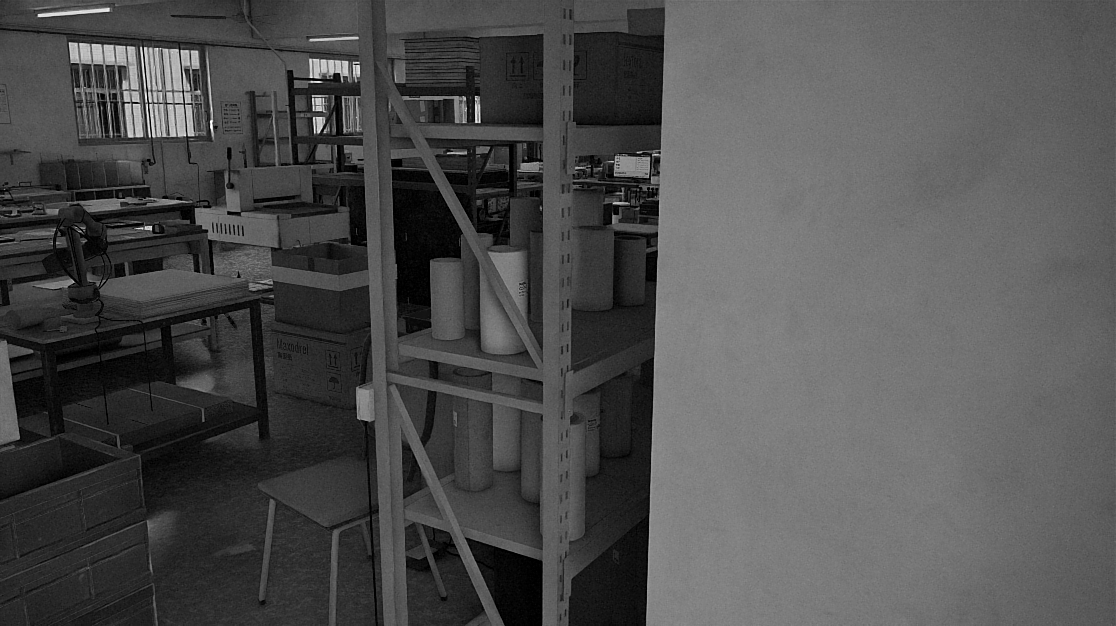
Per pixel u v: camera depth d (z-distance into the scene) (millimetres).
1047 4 1105
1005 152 1160
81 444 1468
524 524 2282
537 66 2254
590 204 2814
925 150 1209
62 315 4051
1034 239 1162
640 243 2681
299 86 12623
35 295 7507
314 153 12915
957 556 1290
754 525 1450
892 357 1285
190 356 6220
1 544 1262
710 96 1351
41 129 9686
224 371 5872
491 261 2039
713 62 1339
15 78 9395
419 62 7065
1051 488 1208
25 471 1460
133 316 4037
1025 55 1128
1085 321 1149
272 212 6853
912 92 1204
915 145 1215
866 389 1313
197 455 4452
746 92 1322
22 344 3724
